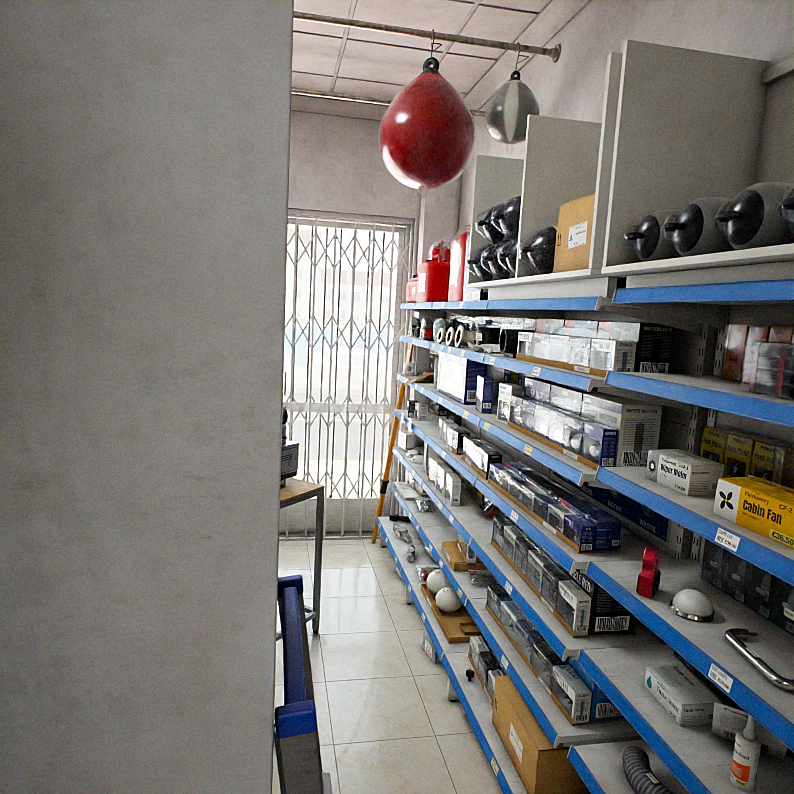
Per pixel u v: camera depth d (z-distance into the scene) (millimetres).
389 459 4817
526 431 2418
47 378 667
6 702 707
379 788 2379
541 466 2939
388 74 3876
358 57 3642
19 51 619
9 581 689
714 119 1684
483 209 2853
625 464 1893
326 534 5034
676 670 1655
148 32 638
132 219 660
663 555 1973
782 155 1642
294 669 912
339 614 3726
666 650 1868
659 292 1507
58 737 724
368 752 2570
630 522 2210
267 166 679
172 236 671
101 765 739
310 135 4464
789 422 1114
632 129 1643
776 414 1146
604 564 1796
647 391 1539
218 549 729
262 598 748
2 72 618
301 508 4997
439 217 4569
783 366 1229
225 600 739
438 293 3953
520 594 2282
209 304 688
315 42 3469
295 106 4396
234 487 722
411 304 4223
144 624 725
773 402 1156
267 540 739
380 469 4978
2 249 641
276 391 716
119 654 724
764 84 1697
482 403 2908
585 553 1954
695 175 1697
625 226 1678
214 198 673
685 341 1939
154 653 732
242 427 714
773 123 1675
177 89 651
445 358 3525
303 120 4440
